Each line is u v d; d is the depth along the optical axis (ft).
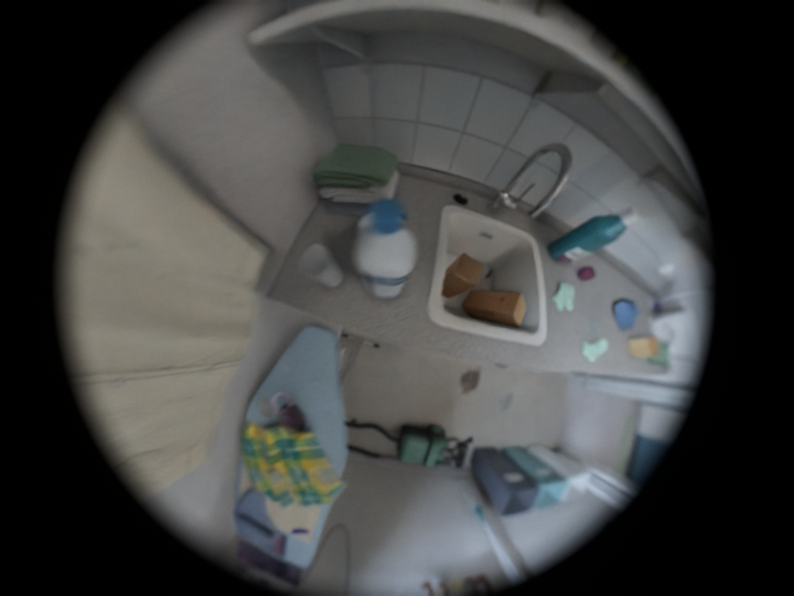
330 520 0.965
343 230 1.370
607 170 0.554
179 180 0.217
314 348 1.088
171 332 0.277
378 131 1.219
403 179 1.629
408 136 1.206
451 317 1.077
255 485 0.561
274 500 0.543
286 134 0.788
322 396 0.962
